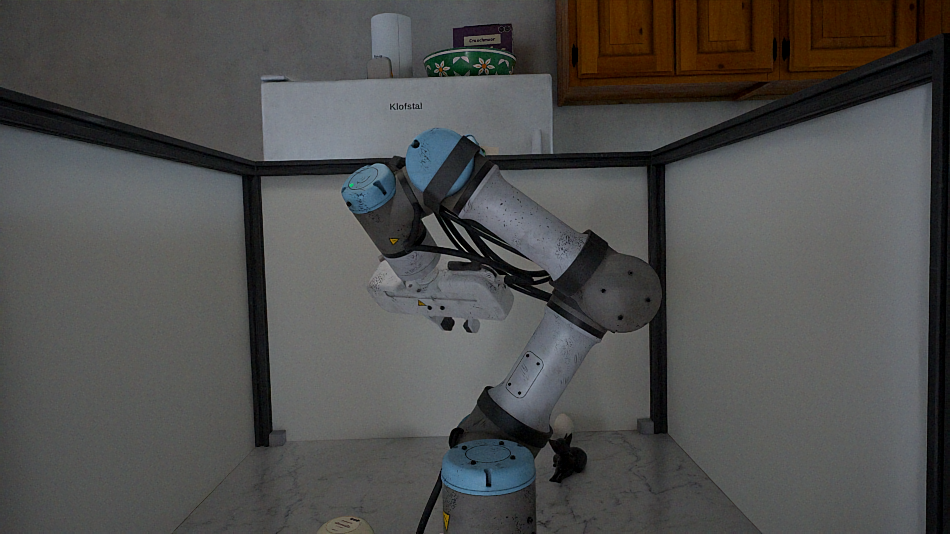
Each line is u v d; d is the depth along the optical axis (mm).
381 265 802
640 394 1329
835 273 686
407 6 2112
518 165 1266
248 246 1266
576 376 1324
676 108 2122
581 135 2131
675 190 1212
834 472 699
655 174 1272
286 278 1301
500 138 1412
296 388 1315
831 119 685
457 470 538
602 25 1792
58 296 691
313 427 1320
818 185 714
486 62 1530
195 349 1027
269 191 1290
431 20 2114
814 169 722
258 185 1278
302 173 1260
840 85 623
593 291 557
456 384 1320
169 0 2120
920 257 555
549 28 2111
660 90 1983
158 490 896
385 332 1311
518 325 1316
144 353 868
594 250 556
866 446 640
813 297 732
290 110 1413
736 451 961
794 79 1806
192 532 932
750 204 889
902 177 575
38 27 2131
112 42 2131
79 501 718
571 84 1814
